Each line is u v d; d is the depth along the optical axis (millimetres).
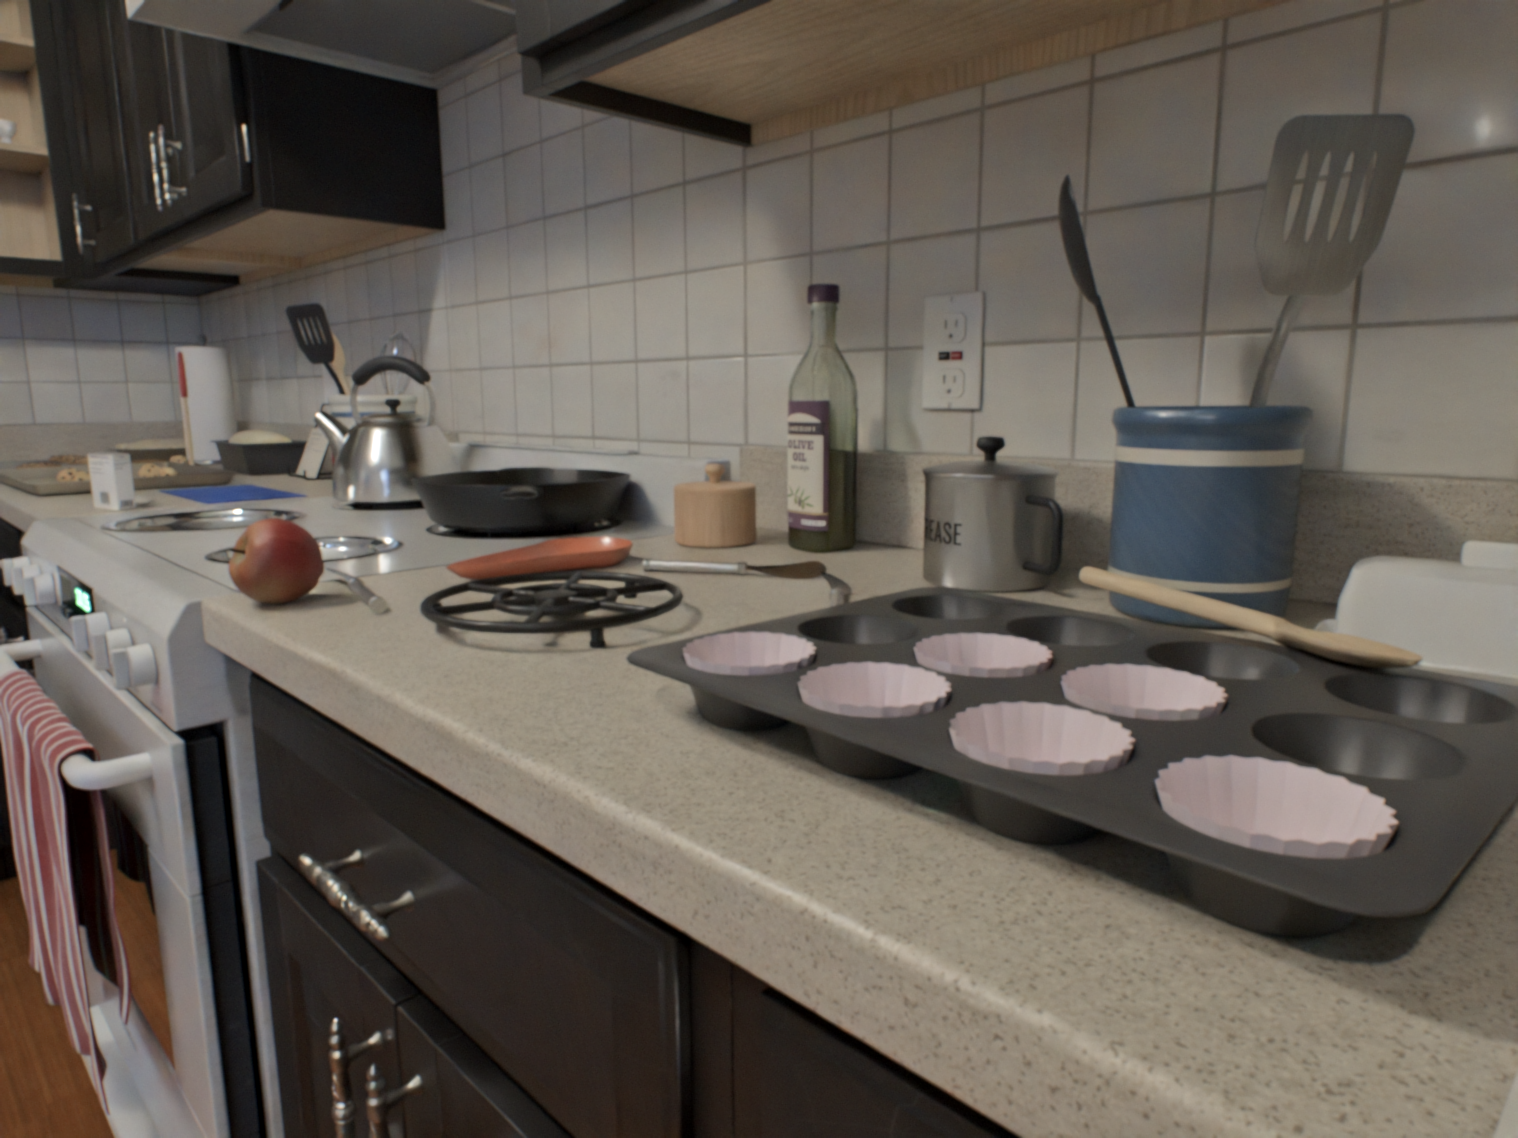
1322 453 749
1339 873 264
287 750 721
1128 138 825
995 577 791
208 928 845
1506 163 647
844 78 966
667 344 1298
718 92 1008
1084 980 270
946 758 349
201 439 2411
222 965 857
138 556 1016
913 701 450
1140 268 831
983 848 348
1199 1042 244
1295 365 754
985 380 954
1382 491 707
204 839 834
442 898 550
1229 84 763
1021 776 332
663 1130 428
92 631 927
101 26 1944
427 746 507
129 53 1843
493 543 1082
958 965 277
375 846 615
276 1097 894
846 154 1042
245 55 1452
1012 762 340
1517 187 645
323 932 714
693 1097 429
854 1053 338
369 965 670
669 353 1297
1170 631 532
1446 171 671
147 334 2697
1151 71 804
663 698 524
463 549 1041
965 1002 269
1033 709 397
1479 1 647
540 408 1544
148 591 865
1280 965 276
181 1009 901
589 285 1409
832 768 417
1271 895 282
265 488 1733
